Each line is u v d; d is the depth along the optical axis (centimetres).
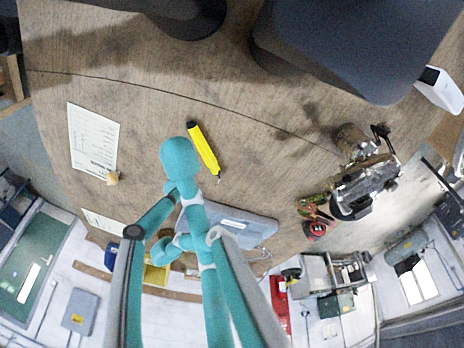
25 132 109.5
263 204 44.5
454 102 13.2
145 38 18.8
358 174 20.4
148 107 26.8
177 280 224.0
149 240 63.3
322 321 226.0
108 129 29.2
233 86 24.8
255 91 25.2
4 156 130.9
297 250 67.6
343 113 26.7
